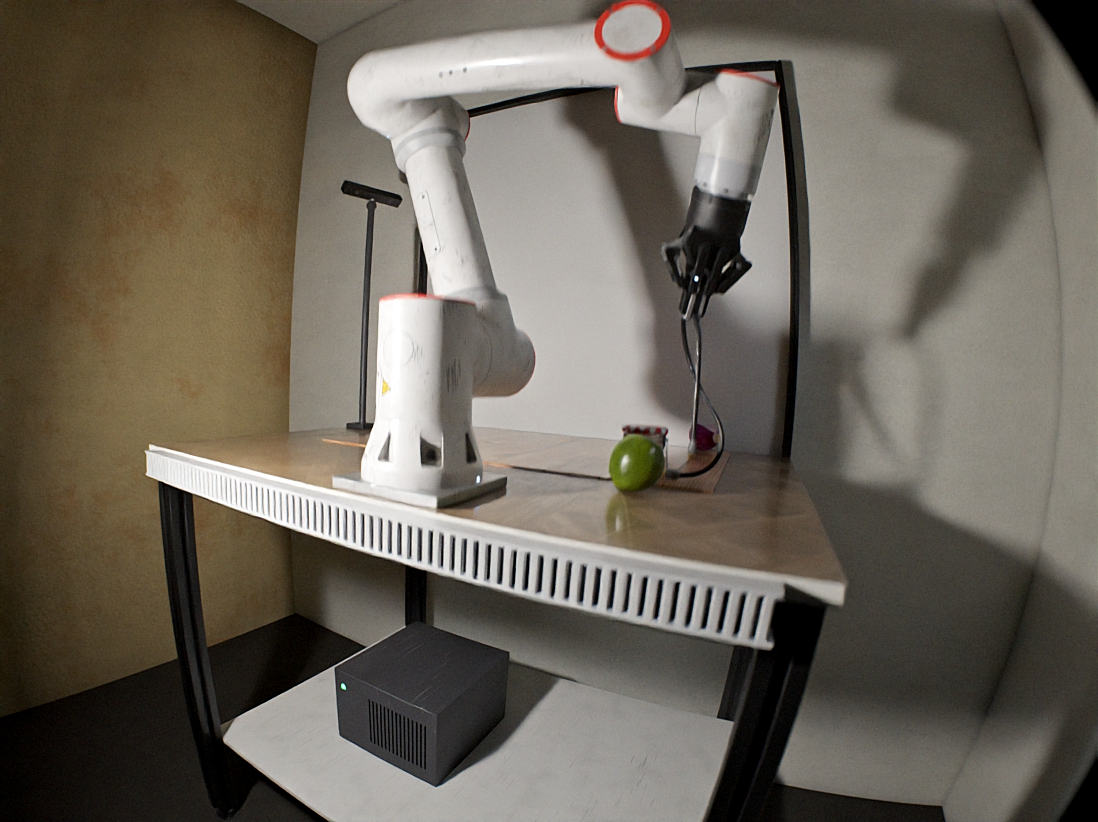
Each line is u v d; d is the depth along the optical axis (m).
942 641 0.838
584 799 0.832
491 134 1.347
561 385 1.299
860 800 0.911
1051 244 0.644
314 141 1.828
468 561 0.449
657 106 0.493
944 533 0.846
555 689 1.227
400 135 0.706
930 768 0.818
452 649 1.090
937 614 0.849
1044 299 0.675
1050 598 0.616
